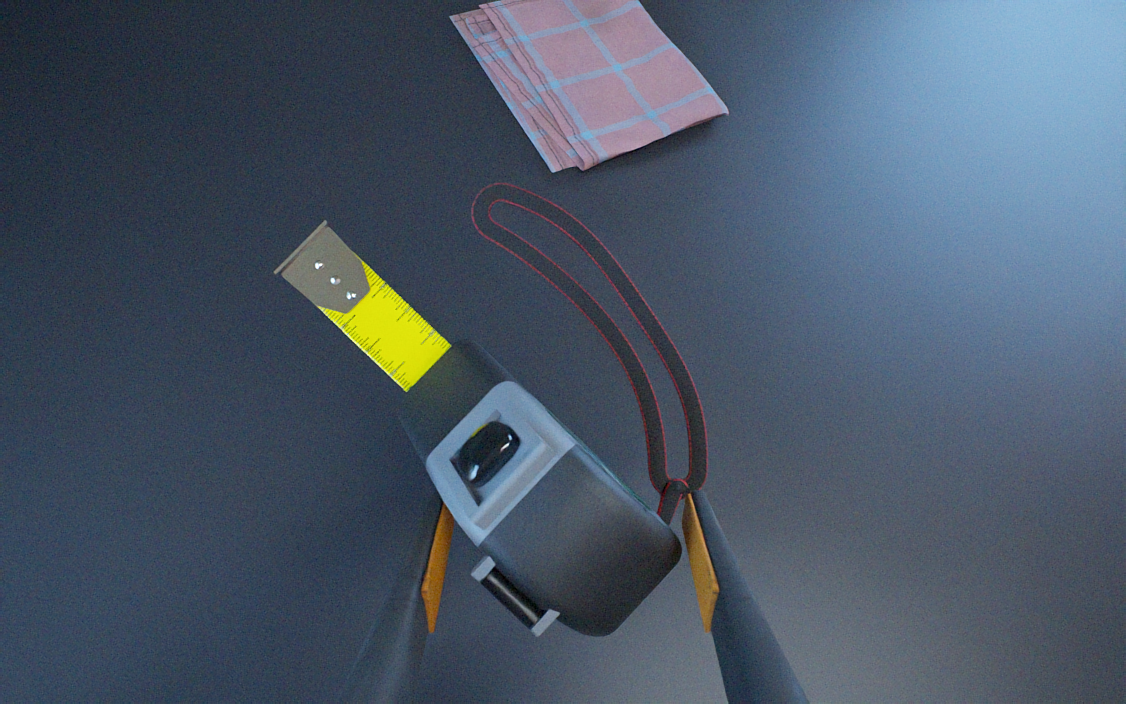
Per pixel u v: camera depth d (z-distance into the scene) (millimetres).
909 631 221
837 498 241
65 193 263
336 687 194
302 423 230
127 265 251
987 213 320
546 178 297
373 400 238
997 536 241
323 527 215
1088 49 396
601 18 348
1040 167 340
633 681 204
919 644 220
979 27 393
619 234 287
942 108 353
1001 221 318
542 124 308
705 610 121
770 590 222
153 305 245
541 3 350
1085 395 276
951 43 382
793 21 374
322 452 226
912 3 397
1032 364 280
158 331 240
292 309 251
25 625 192
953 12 398
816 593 224
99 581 200
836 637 218
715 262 286
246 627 199
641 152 312
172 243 258
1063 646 225
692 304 274
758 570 225
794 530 233
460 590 211
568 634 208
